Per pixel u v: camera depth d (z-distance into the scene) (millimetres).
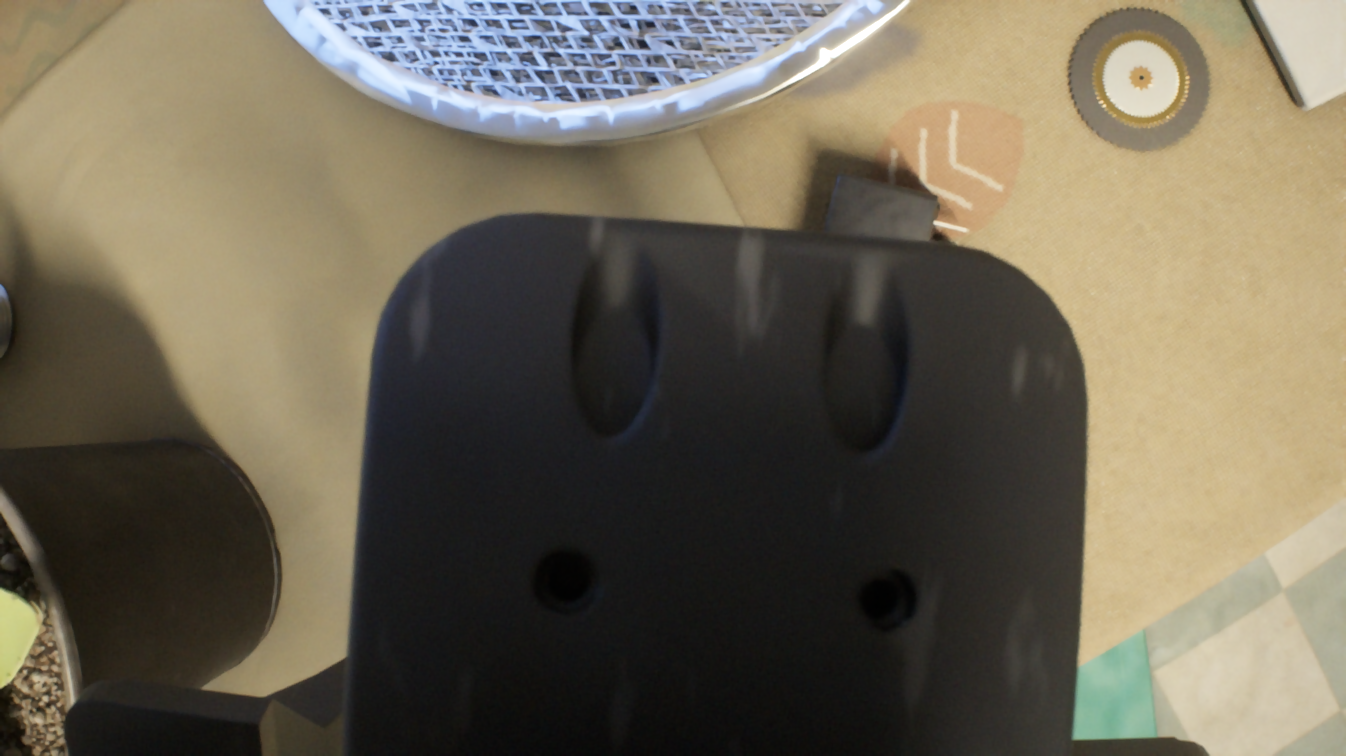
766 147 304
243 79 348
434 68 320
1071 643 69
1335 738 1043
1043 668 69
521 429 71
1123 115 275
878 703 69
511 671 68
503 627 69
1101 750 140
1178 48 270
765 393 71
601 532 70
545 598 71
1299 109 263
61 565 253
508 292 72
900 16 287
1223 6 267
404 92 320
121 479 300
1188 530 278
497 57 316
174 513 309
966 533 70
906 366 72
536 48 313
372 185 336
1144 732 1094
